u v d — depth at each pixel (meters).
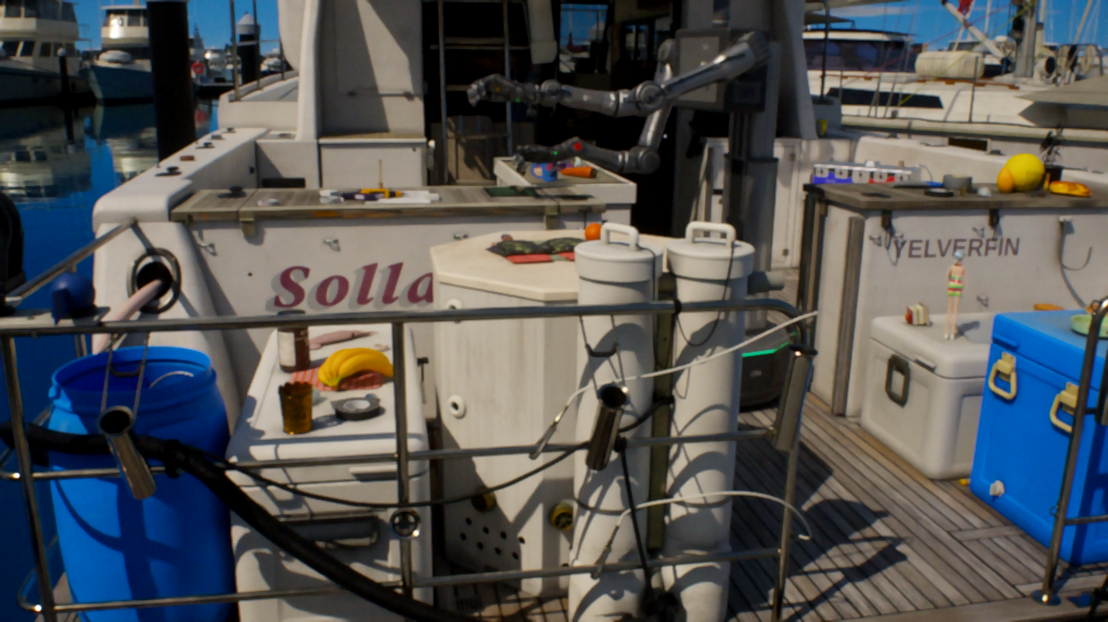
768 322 3.742
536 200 3.094
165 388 1.879
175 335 2.744
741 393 3.415
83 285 1.632
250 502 1.758
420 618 1.874
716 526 2.050
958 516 2.665
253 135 5.290
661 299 1.940
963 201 3.276
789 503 2.014
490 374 2.184
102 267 2.759
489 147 5.996
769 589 2.287
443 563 2.394
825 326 3.563
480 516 2.302
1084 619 2.003
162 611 1.948
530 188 3.369
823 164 4.295
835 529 2.590
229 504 1.742
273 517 1.783
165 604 1.818
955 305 2.929
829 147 5.823
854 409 3.433
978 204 3.287
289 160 5.258
